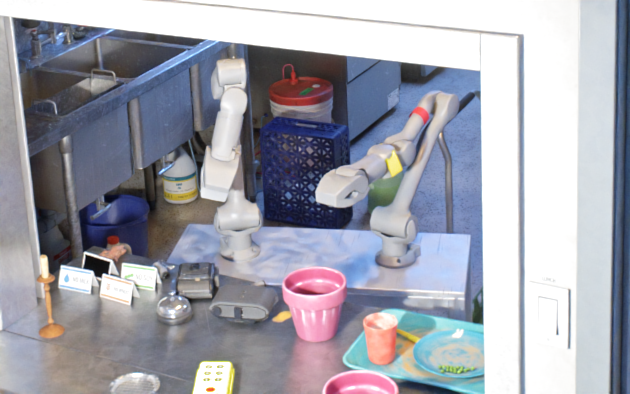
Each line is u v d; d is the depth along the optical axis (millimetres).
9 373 2824
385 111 6688
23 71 4870
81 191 4499
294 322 2886
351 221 5561
